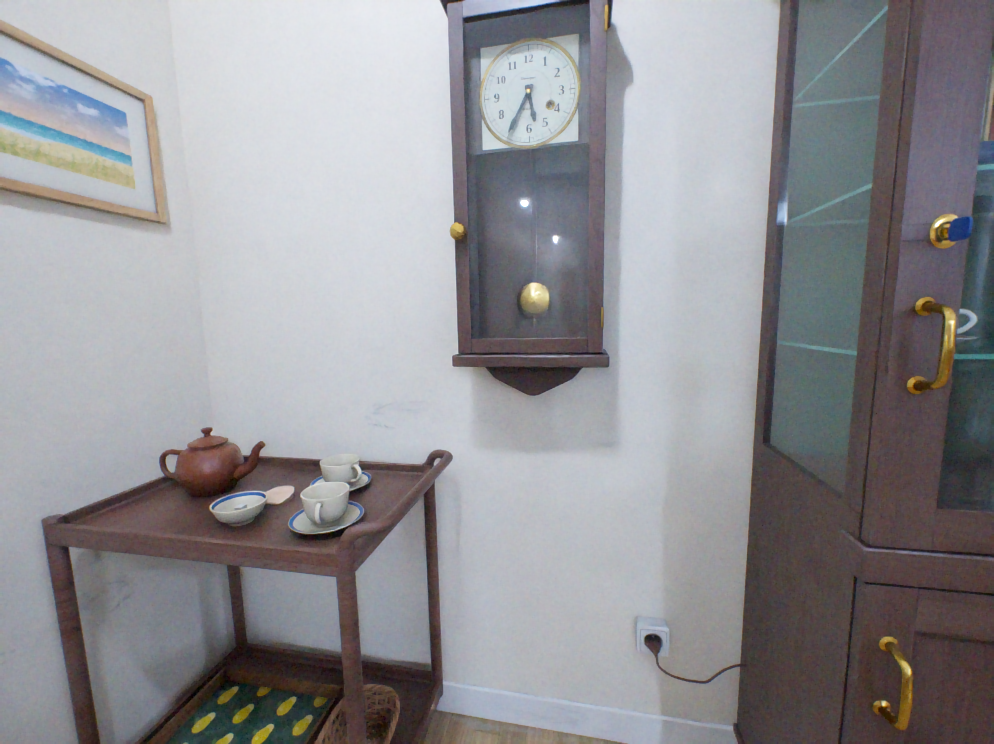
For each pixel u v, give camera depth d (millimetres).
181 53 1106
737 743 1040
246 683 1148
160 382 1082
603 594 1071
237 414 1218
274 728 1020
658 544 1027
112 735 976
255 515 826
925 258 508
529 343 869
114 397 976
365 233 1071
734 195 897
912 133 495
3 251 787
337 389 1144
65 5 879
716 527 994
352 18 1007
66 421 885
